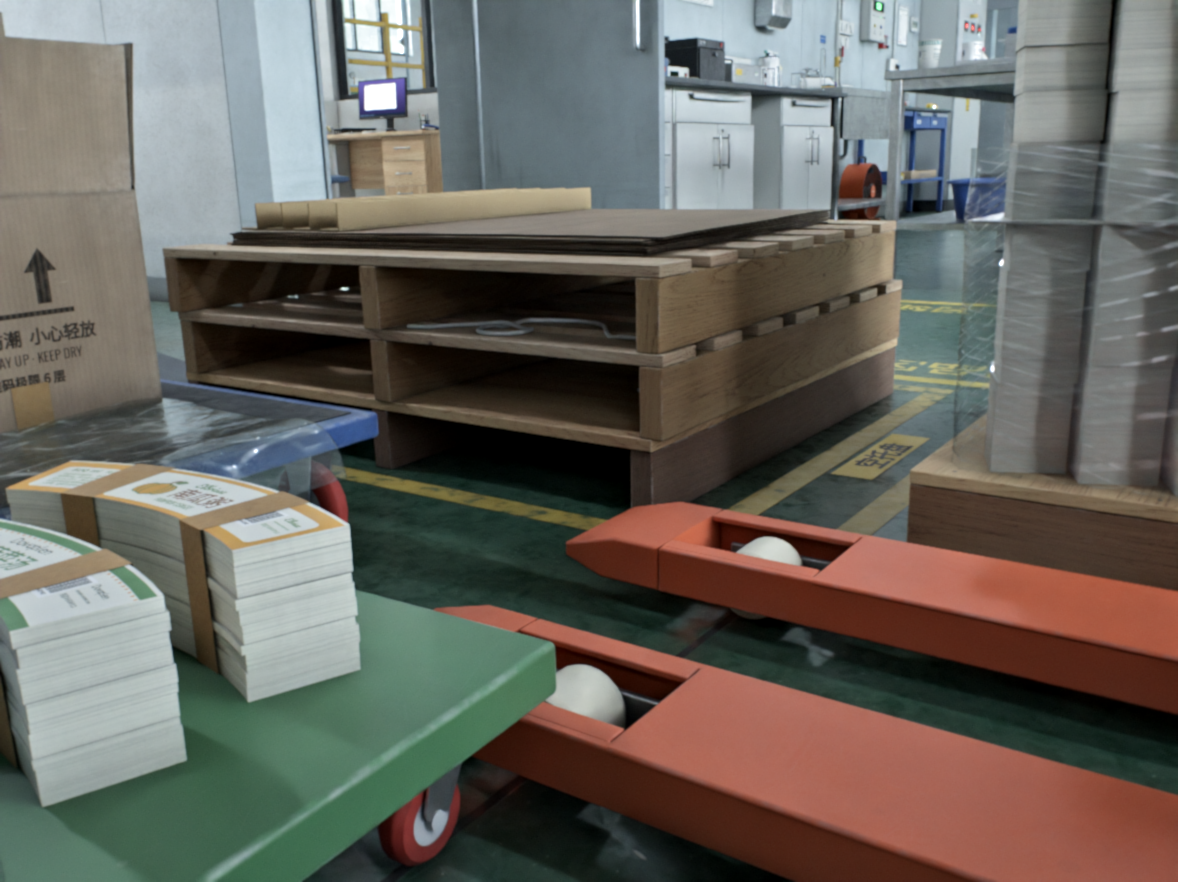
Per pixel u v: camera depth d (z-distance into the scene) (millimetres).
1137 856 646
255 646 726
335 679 760
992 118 9850
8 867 563
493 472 1792
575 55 4217
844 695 1020
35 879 553
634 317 1817
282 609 733
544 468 1807
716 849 743
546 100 4344
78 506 837
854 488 1652
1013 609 999
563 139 4339
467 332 1696
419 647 807
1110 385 1209
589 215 2215
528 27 4315
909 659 1089
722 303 1593
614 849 802
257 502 802
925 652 1027
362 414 1399
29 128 1286
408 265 1677
